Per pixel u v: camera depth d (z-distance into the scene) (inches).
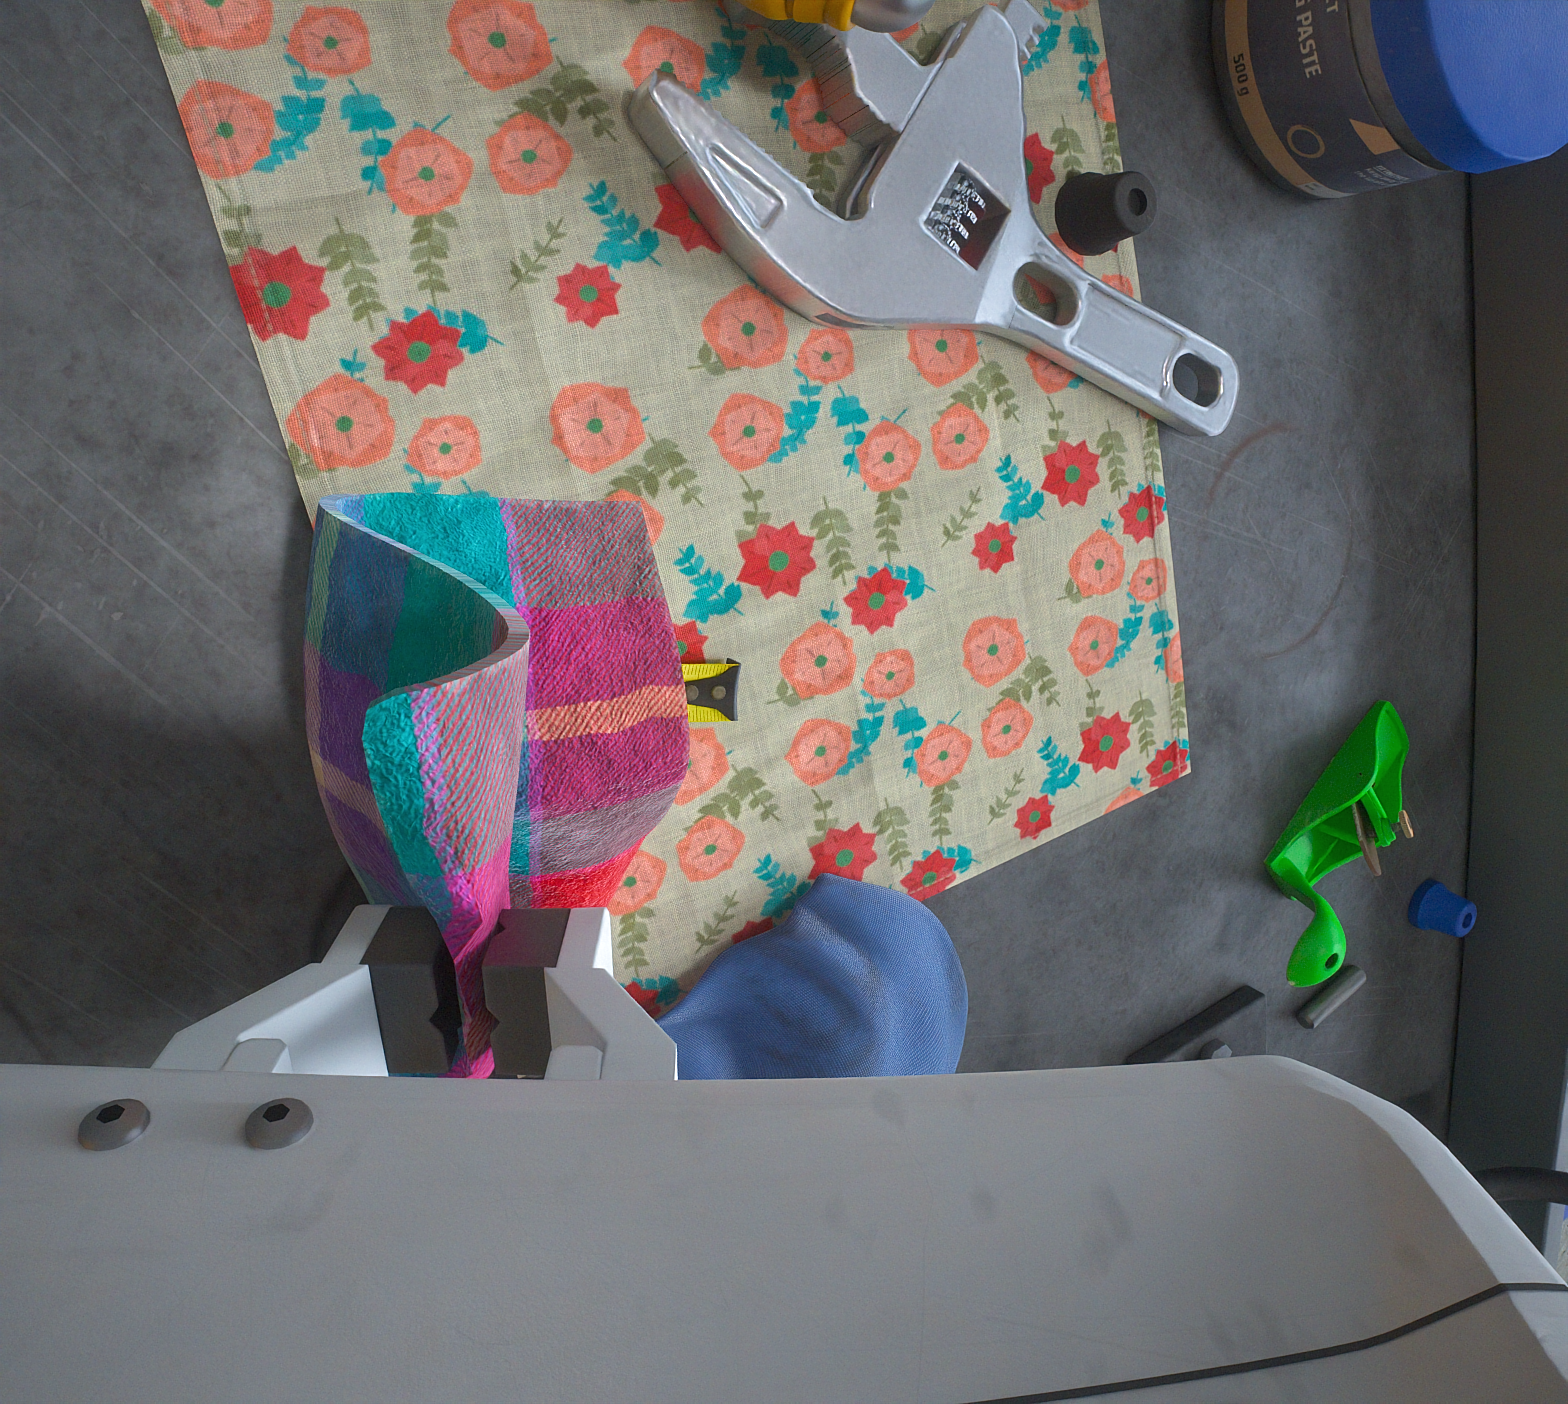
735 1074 11.46
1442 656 17.00
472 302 9.24
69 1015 9.10
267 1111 3.36
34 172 7.59
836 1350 2.68
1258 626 14.71
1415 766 17.34
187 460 8.57
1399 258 14.43
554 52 9.00
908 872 12.85
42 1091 3.45
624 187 9.57
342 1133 3.37
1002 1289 2.88
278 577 9.12
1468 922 17.76
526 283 9.40
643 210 9.69
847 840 12.35
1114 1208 3.16
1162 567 13.55
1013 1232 3.08
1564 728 16.28
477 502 8.19
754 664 11.31
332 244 8.61
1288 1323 2.74
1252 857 15.83
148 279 8.11
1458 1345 2.55
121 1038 9.35
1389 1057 19.31
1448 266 14.96
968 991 13.83
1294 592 14.90
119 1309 2.67
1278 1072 3.78
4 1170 3.10
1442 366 15.38
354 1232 2.98
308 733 7.50
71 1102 3.40
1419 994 19.25
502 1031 5.12
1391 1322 2.69
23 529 8.12
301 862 9.76
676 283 10.00
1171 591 13.71
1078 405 12.38
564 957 5.07
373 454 9.18
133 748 8.88
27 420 7.96
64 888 8.86
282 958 9.87
